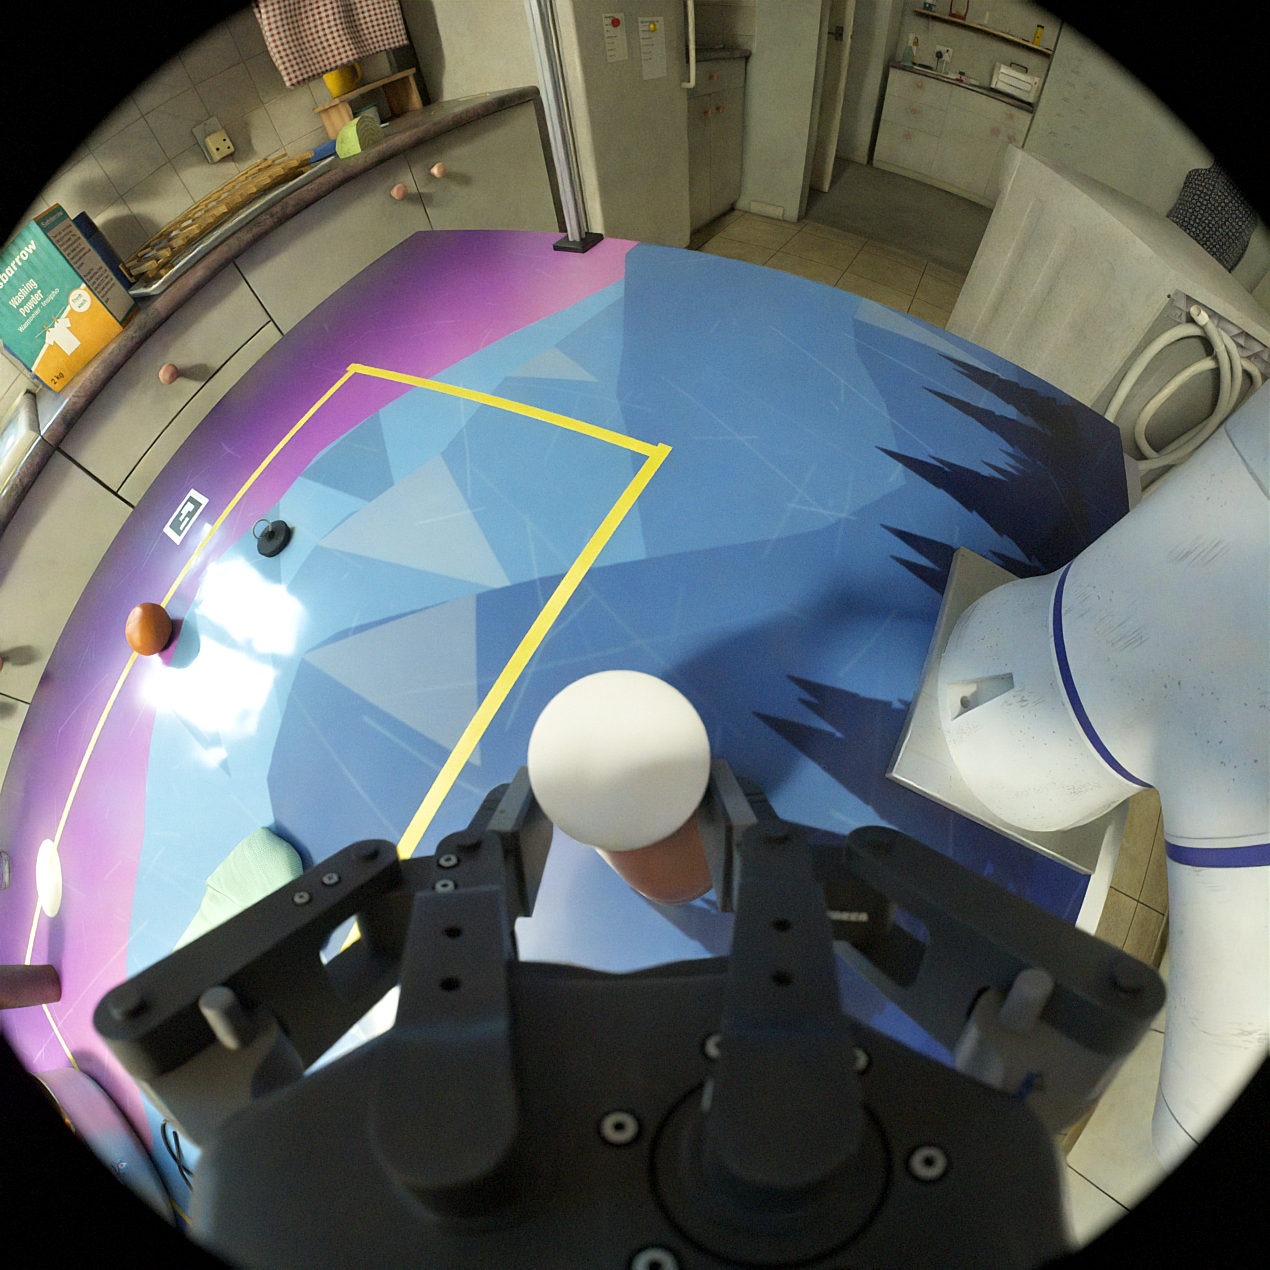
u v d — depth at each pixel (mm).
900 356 471
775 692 344
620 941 290
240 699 374
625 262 575
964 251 1806
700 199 1633
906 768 300
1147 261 388
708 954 283
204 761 353
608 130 904
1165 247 391
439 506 429
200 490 494
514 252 621
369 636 385
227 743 358
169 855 319
